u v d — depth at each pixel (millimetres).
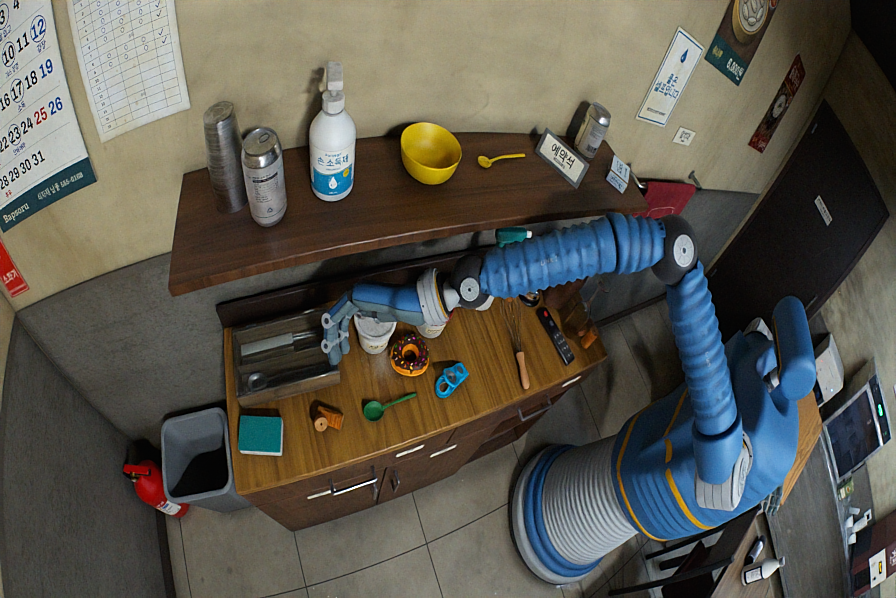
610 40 703
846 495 1056
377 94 632
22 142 249
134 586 765
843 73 978
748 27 734
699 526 733
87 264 518
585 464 1303
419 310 652
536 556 1459
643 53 757
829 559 1084
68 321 560
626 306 2342
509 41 642
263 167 449
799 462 1100
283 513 983
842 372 1312
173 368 907
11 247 327
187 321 809
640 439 995
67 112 304
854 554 890
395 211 611
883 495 782
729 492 523
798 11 676
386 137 703
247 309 843
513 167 759
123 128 408
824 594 1037
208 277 467
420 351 927
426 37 582
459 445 1128
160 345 813
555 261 593
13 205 288
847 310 1340
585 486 1235
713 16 691
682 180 1352
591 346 1125
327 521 1359
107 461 831
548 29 644
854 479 1161
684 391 946
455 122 752
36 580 275
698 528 743
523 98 766
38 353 511
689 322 547
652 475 845
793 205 1772
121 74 347
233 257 492
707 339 530
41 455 451
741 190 1803
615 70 779
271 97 541
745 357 771
